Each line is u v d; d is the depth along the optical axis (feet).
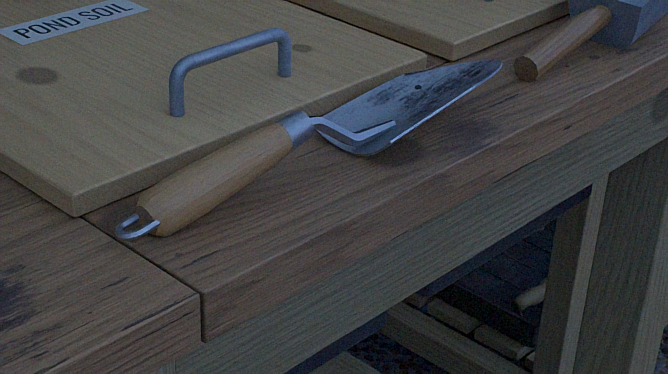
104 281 1.919
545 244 6.441
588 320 4.016
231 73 2.590
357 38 2.822
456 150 2.421
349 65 2.662
